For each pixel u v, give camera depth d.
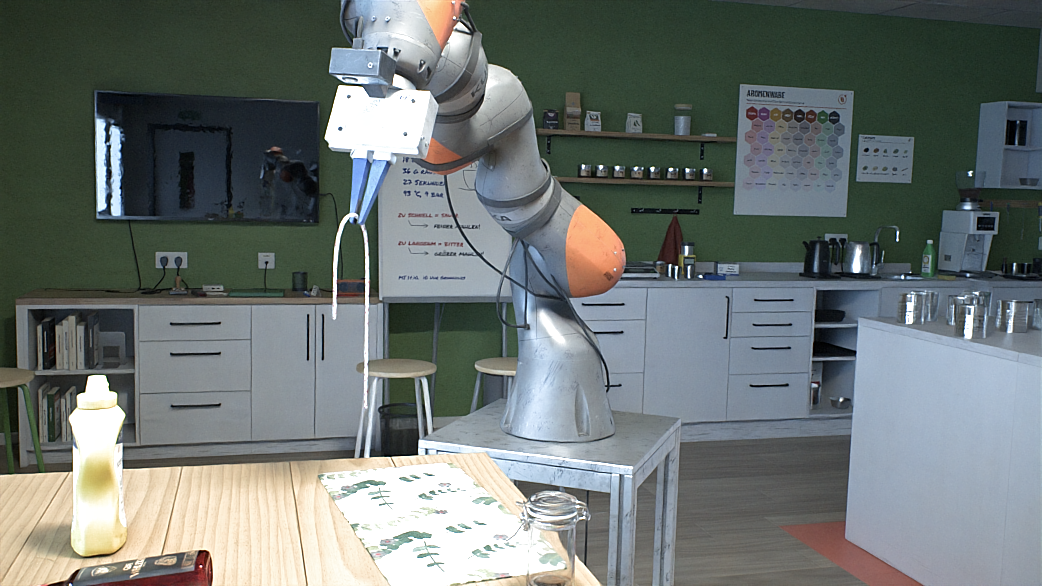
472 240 5.041
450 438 1.918
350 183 5.282
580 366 1.934
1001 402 3.093
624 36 5.606
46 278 4.929
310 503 1.252
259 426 4.845
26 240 4.886
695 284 5.232
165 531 1.138
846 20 5.974
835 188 6.068
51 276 4.934
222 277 5.156
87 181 4.932
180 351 4.708
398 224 4.942
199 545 1.097
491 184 1.758
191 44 4.994
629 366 5.180
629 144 5.684
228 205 5.037
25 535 1.114
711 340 5.292
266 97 5.119
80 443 1.039
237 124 5.007
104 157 4.856
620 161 5.680
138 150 4.895
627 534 1.765
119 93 4.844
